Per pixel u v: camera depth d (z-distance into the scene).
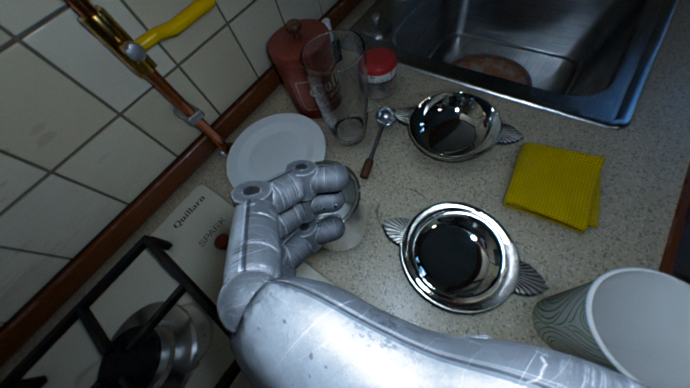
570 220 0.290
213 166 0.439
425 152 0.341
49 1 0.242
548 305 0.237
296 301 0.060
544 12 0.572
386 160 0.383
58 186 0.310
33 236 0.313
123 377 0.264
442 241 0.308
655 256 0.271
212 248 0.361
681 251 0.991
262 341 0.058
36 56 0.251
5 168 0.268
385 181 0.367
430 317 0.283
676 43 0.384
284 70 0.364
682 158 0.310
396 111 0.372
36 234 0.314
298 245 0.139
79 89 0.285
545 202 0.304
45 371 0.325
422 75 0.447
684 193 0.293
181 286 0.297
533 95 0.385
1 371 0.343
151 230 0.402
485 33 0.672
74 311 0.307
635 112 0.347
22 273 0.322
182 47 0.346
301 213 0.133
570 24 0.561
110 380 0.281
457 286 0.282
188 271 0.352
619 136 0.336
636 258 0.273
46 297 0.347
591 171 0.310
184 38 0.343
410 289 0.299
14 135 0.263
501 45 0.662
